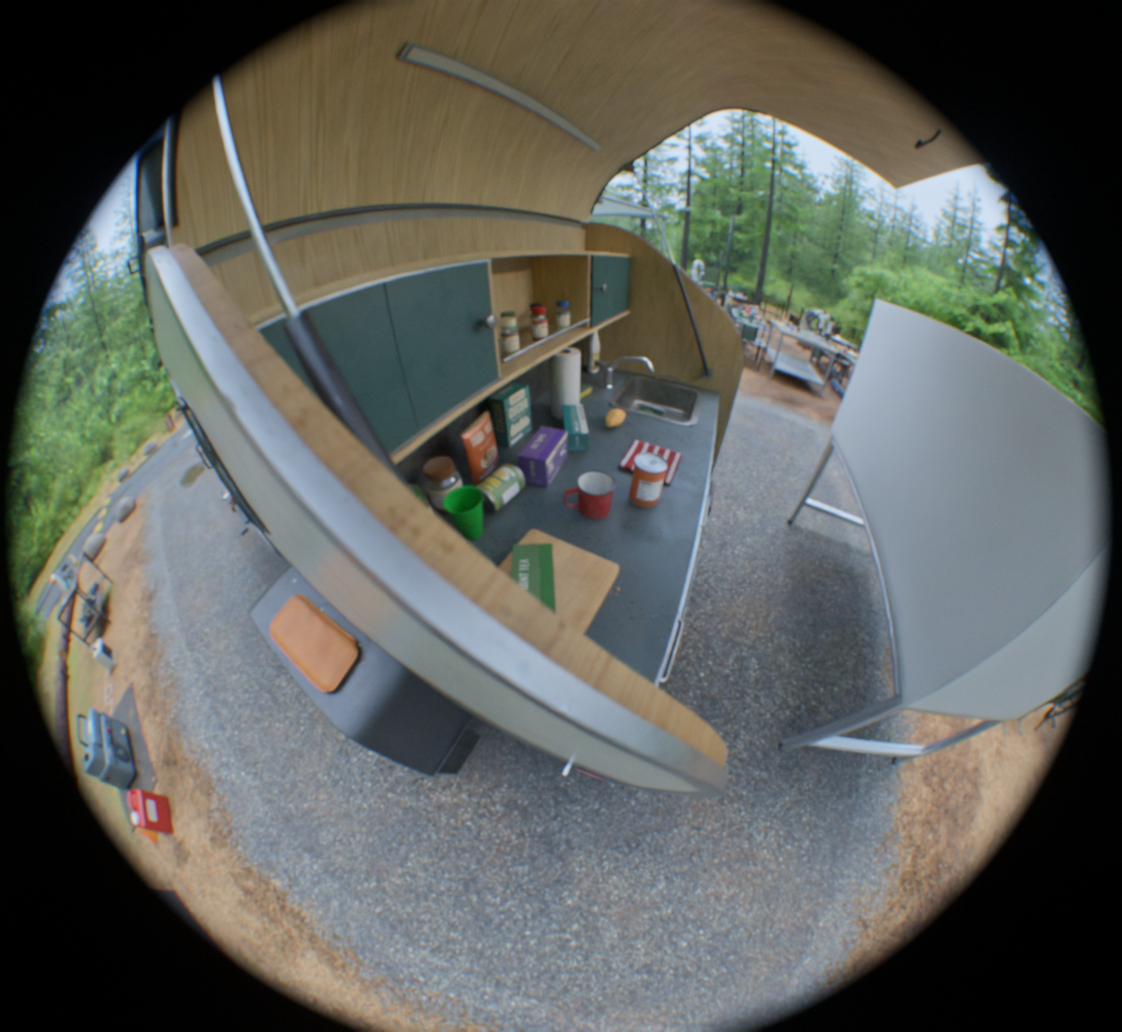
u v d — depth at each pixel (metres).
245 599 1.491
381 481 0.120
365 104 0.152
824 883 0.411
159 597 1.345
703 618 1.487
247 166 0.112
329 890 0.470
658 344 1.283
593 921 0.530
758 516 1.983
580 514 0.762
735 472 2.331
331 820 0.732
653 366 1.365
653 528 0.726
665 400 1.378
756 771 0.916
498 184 0.532
